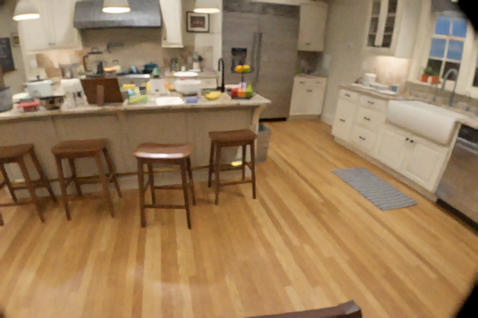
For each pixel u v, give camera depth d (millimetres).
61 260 1566
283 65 4267
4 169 1896
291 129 4378
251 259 1660
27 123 1960
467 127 1840
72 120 2053
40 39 3472
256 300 1373
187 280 1491
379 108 2822
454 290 1328
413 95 2924
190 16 4172
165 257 1656
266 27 3918
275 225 1990
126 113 2103
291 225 1993
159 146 1856
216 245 1774
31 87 2112
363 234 1889
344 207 2229
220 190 2460
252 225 1985
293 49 4183
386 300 1338
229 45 3912
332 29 4355
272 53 4130
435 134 2137
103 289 1392
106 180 1989
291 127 4490
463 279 1394
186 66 4524
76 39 3620
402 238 1831
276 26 3946
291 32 4045
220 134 2135
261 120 4735
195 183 2576
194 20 4217
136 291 1399
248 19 3801
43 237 1752
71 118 2043
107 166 2312
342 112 3494
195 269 1572
